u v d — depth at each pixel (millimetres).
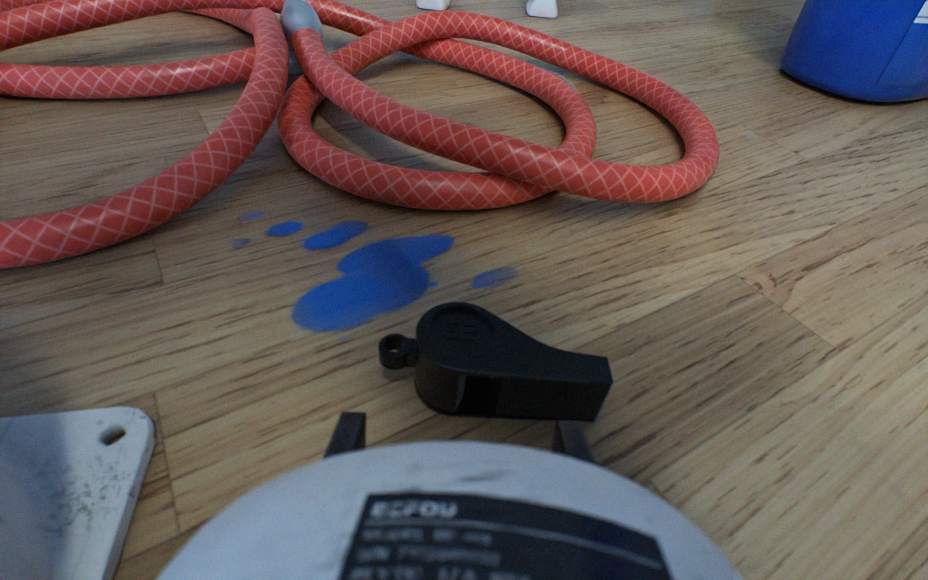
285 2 270
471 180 194
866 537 120
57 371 136
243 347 146
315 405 134
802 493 127
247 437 126
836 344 166
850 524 122
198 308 156
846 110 316
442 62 315
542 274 180
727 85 332
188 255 173
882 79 309
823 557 115
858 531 121
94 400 130
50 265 164
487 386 140
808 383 153
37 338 143
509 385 125
